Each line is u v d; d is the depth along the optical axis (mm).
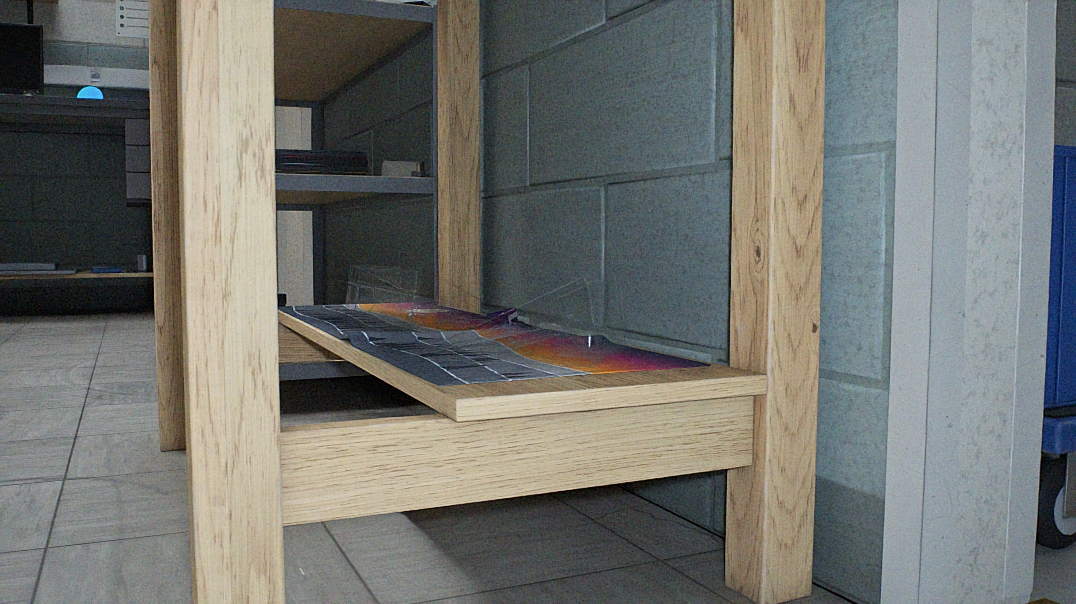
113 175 4223
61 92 4103
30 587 844
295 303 3943
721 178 986
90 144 4174
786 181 789
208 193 587
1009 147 758
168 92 1364
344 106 2650
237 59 588
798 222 798
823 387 849
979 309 755
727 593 846
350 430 657
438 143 1609
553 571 904
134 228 4279
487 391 705
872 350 791
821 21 794
